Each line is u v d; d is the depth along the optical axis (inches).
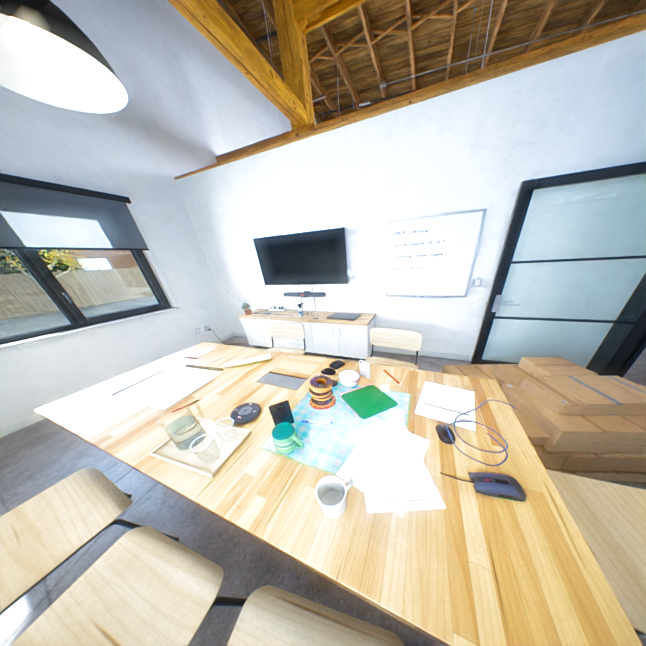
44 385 74.84
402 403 38.01
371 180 76.35
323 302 109.53
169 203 104.76
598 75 49.99
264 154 85.18
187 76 106.30
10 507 46.73
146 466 29.04
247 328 117.59
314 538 20.38
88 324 84.80
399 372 48.10
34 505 33.40
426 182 71.01
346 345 97.71
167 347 110.74
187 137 109.19
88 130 78.14
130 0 84.77
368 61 156.59
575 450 41.33
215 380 49.82
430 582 17.19
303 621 21.03
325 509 20.78
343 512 21.92
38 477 53.33
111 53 81.48
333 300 106.75
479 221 70.61
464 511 21.72
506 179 63.85
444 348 97.57
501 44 144.22
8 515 32.22
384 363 70.23
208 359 61.38
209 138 119.73
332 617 21.39
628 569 22.98
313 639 19.99
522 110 56.51
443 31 135.47
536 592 16.35
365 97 192.86
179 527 41.11
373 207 80.27
